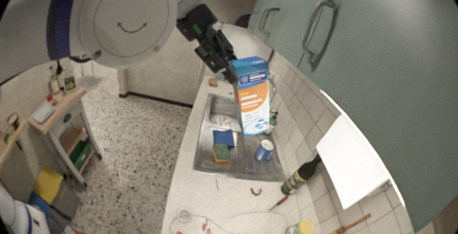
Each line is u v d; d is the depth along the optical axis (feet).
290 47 1.274
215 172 2.153
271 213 1.828
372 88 0.452
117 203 3.239
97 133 4.756
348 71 0.600
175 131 6.448
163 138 5.919
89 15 0.191
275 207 1.920
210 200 1.784
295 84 3.001
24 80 0.909
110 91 7.057
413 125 0.247
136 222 3.078
